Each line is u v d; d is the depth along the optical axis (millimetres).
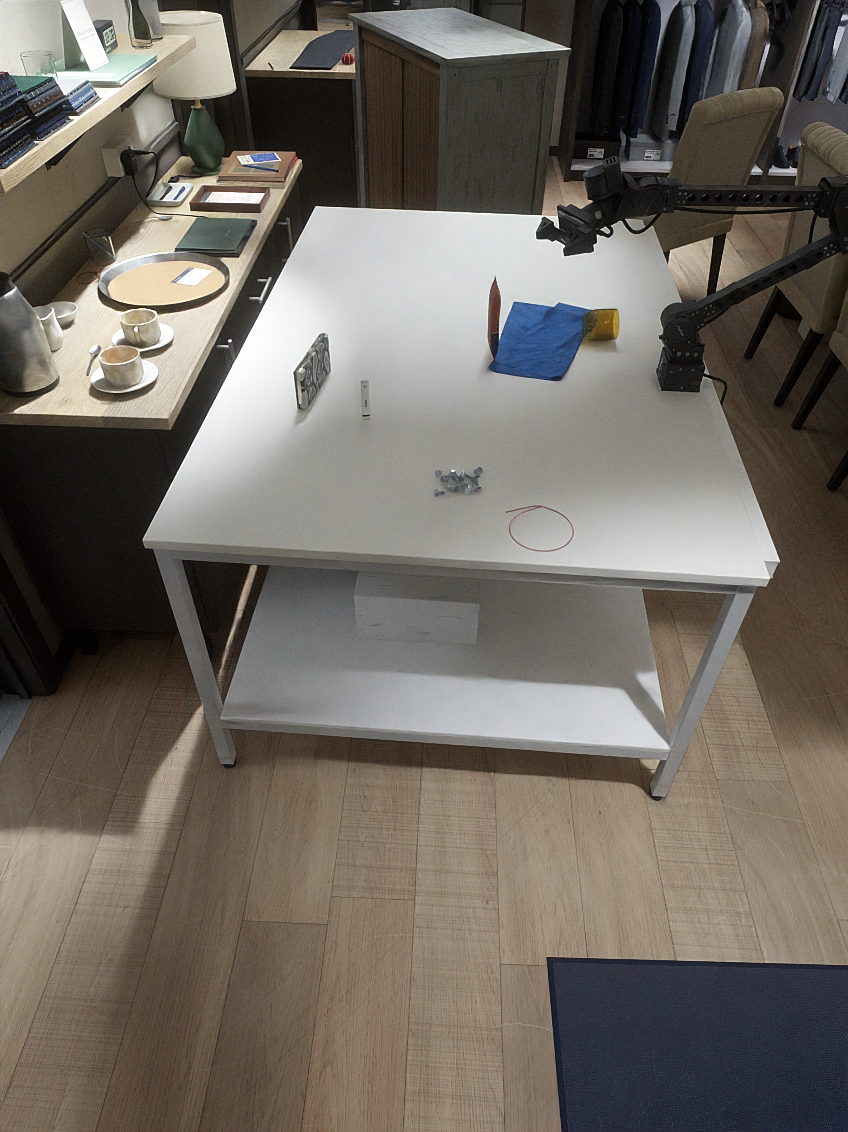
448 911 1730
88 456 1730
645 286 2275
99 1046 1528
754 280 1683
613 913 1732
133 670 2215
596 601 2123
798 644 2321
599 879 1789
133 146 2570
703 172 3424
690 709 1672
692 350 1778
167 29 2447
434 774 1982
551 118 2999
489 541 1440
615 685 1913
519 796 1941
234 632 2326
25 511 1851
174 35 2398
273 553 1429
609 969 1640
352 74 3850
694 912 1736
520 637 2024
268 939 1681
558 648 1998
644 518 1495
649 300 2206
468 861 1815
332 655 1971
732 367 3542
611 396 1822
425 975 1632
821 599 2462
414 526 1469
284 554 1429
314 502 1517
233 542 1428
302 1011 1579
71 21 1903
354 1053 1525
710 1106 1464
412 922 1711
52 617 2145
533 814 1905
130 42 2309
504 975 1634
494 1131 1437
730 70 4945
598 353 1974
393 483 1565
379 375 1878
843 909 1745
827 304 2956
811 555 2613
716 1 5145
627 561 1405
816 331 3036
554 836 1864
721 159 3434
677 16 4969
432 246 2475
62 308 1971
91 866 1794
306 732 1845
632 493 1552
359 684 1904
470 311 2139
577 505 1522
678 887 1777
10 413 1648
